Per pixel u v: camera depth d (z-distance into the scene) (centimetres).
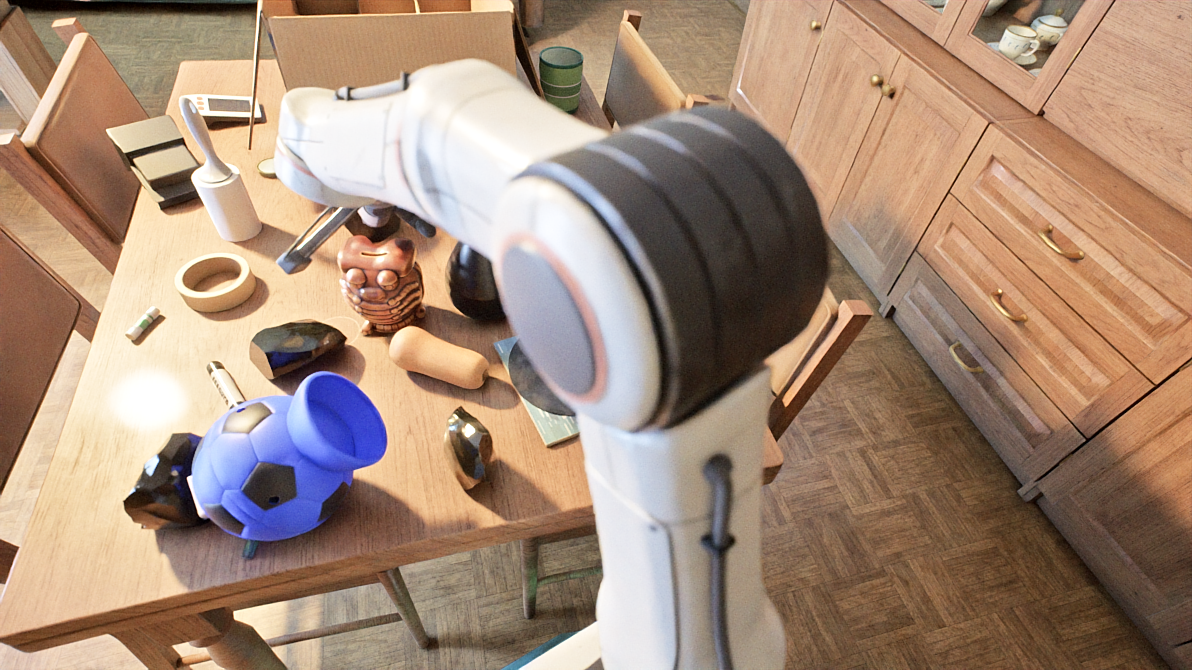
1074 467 149.9
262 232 100.0
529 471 75.9
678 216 18.3
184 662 110.1
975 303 169.9
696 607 28.8
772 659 33.0
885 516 160.6
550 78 125.2
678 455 23.1
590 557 147.0
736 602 30.0
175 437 63.3
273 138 117.4
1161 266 126.0
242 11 318.6
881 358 197.2
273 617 132.6
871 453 173.1
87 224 98.2
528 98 27.5
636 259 17.5
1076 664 140.8
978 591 149.6
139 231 97.7
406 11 129.9
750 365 21.9
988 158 159.3
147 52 282.8
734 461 24.5
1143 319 130.7
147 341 83.9
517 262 20.6
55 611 61.7
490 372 85.3
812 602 144.4
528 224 19.6
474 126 26.2
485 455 67.3
